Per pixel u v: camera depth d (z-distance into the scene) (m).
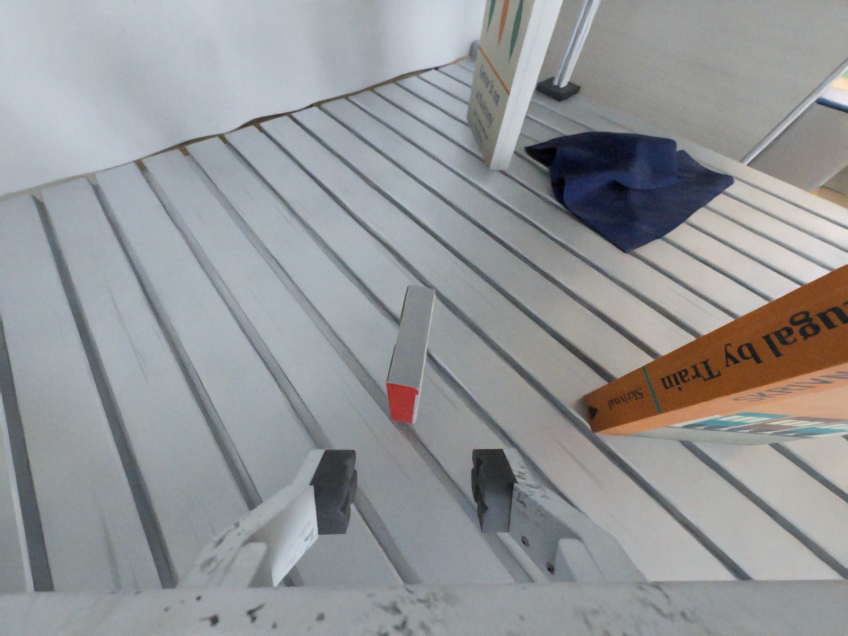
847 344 0.096
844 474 0.219
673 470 0.215
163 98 0.365
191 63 0.355
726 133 0.664
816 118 1.441
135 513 0.187
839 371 0.102
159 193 0.365
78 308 0.275
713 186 0.399
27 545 0.178
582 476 0.210
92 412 0.217
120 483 0.195
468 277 0.302
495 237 0.341
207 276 0.288
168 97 0.367
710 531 0.196
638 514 0.199
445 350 0.257
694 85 0.661
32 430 0.209
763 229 0.364
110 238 0.306
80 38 0.296
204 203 0.342
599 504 0.201
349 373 0.242
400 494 0.199
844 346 0.097
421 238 0.328
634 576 0.056
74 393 0.223
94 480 0.195
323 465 0.087
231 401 0.225
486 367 0.250
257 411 0.222
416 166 0.401
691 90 0.669
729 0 0.568
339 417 0.223
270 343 0.252
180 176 0.365
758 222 0.371
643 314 0.287
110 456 0.202
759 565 0.188
